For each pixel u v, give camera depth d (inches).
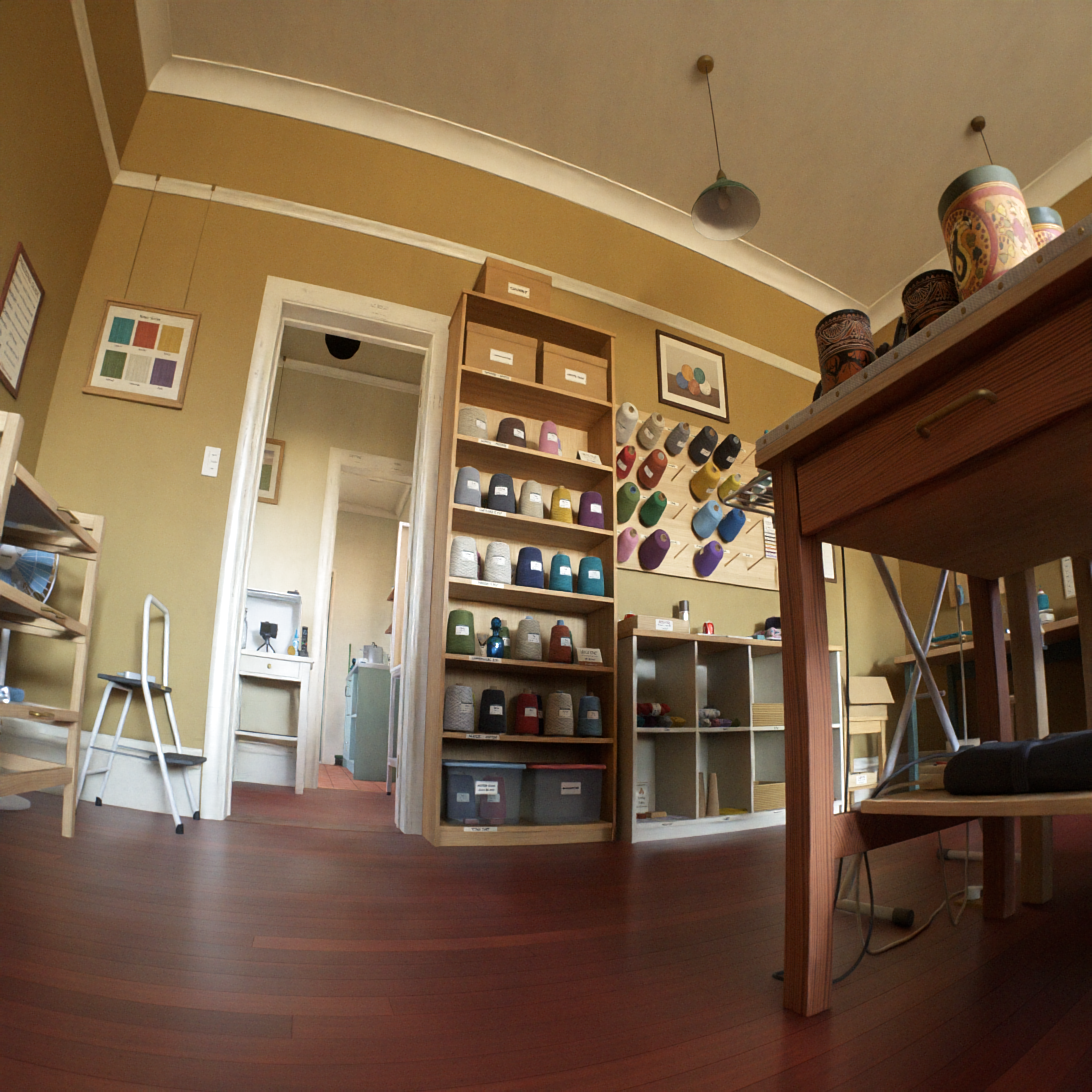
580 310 142.45
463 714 100.49
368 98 125.56
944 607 154.87
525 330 126.77
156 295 103.98
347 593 308.53
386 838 96.77
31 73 63.30
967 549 40.17
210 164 113.24
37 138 70.03
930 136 122.91
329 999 33.72
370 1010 33.08
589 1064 28.34
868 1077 23.84
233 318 109.62
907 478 30.68
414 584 114.23
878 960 38.97
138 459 97.53
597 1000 36.92
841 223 153.81
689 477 143.35
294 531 177.51
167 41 104.78
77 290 96.67
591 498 119.26
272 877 61.55
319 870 68.39
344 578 309.45
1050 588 124.15
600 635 118.90
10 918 31.45
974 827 86.20
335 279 119.79
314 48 113.06
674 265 158.37
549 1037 31.49
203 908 46.37
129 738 88.18
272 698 165.29
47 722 58.91
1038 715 46.26
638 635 111.34
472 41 114.35
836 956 41.31
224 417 105.54
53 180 78.43
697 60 116.04
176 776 89.68
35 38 61.55
